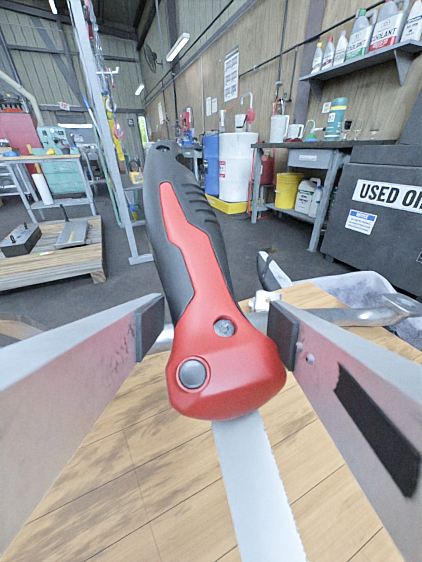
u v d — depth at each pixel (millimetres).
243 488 68
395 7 1467
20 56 7440
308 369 60
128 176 2323
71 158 2614
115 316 59
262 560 61
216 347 76
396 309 285
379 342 320
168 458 205
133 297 1474
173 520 171
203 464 201
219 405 68
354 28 1680
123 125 9515
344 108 1750
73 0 1078
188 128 4753
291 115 2593
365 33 1616
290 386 264
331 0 1916
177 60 5487
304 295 424
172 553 157
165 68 6505
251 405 72
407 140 1587
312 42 2129
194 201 116
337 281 984
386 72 1692
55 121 8572
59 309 1378
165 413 240
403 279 1365
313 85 2125
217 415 69
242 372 72
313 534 163
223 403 68
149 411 242
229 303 91
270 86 2778
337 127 1814
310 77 2044
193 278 93
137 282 1638
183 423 231
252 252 2060
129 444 215
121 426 230
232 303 92
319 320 66
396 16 1445
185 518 171
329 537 162
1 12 6855
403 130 1599
